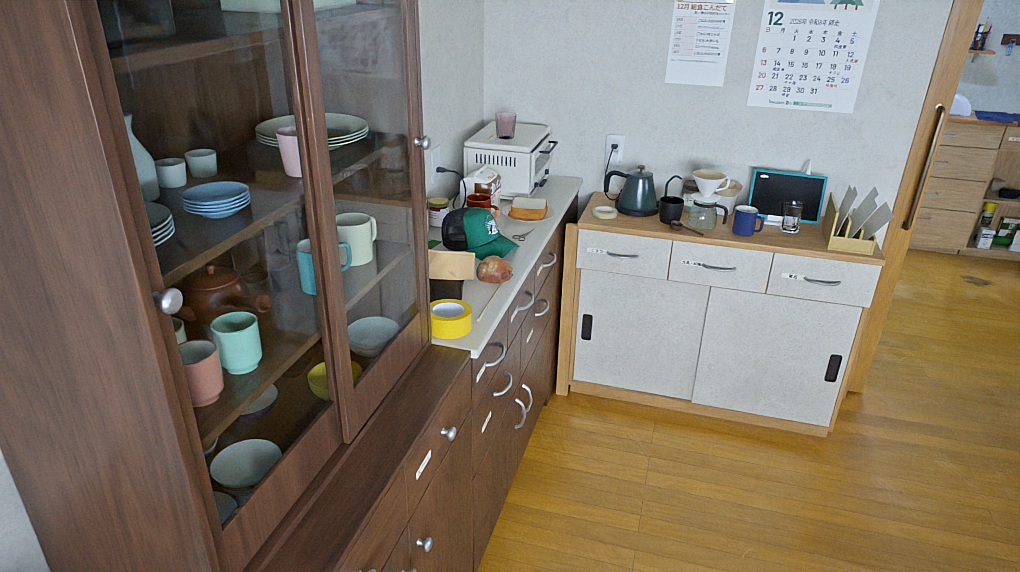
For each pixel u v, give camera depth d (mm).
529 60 2647
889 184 2478
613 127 2668
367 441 1306
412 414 1383
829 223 2334
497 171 2464
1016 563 2125
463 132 2585
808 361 2495
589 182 2793
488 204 2231
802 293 2370
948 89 2339
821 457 2549
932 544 2186
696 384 2667
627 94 2599
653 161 2682
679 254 2434
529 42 2617
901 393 2925
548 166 2736
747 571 2079
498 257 1945
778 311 2444
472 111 2652
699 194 2445
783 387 2568
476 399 1709
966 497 2377
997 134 3877
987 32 3895
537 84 2679
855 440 2640
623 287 2592
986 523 2271
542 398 2663
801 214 2485
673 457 2534
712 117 2549
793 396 2573
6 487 951
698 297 2524
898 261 2632
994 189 4178
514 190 2477
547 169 2674
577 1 2506
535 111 2728
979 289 3833
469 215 2049
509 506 2300
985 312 3591
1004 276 3991
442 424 1467
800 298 2399
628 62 2548
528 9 2566
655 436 2640
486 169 2421
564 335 2740
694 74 2500
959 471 2494
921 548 2171
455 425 1563
